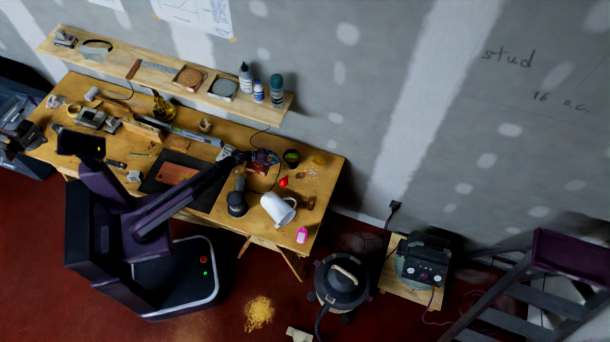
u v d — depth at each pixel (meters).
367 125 2.266
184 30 2.157
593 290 2.343
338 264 2.616
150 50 2.409
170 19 2.124
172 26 2.165
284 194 2.459
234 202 2.270
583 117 1.725
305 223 2.369
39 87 3.372
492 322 2.381
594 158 1.890
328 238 3.230
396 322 2.929
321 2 1.708
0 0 2.542
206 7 1.963
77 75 2.906
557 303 2.153
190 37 2.186
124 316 2.938
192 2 1.969
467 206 2.581
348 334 2.888
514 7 1.444
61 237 3.224
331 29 1.805
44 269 3.101
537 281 2.980
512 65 1.636
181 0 1.985
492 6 1.468
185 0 1.975
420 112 2.036
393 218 3.068
